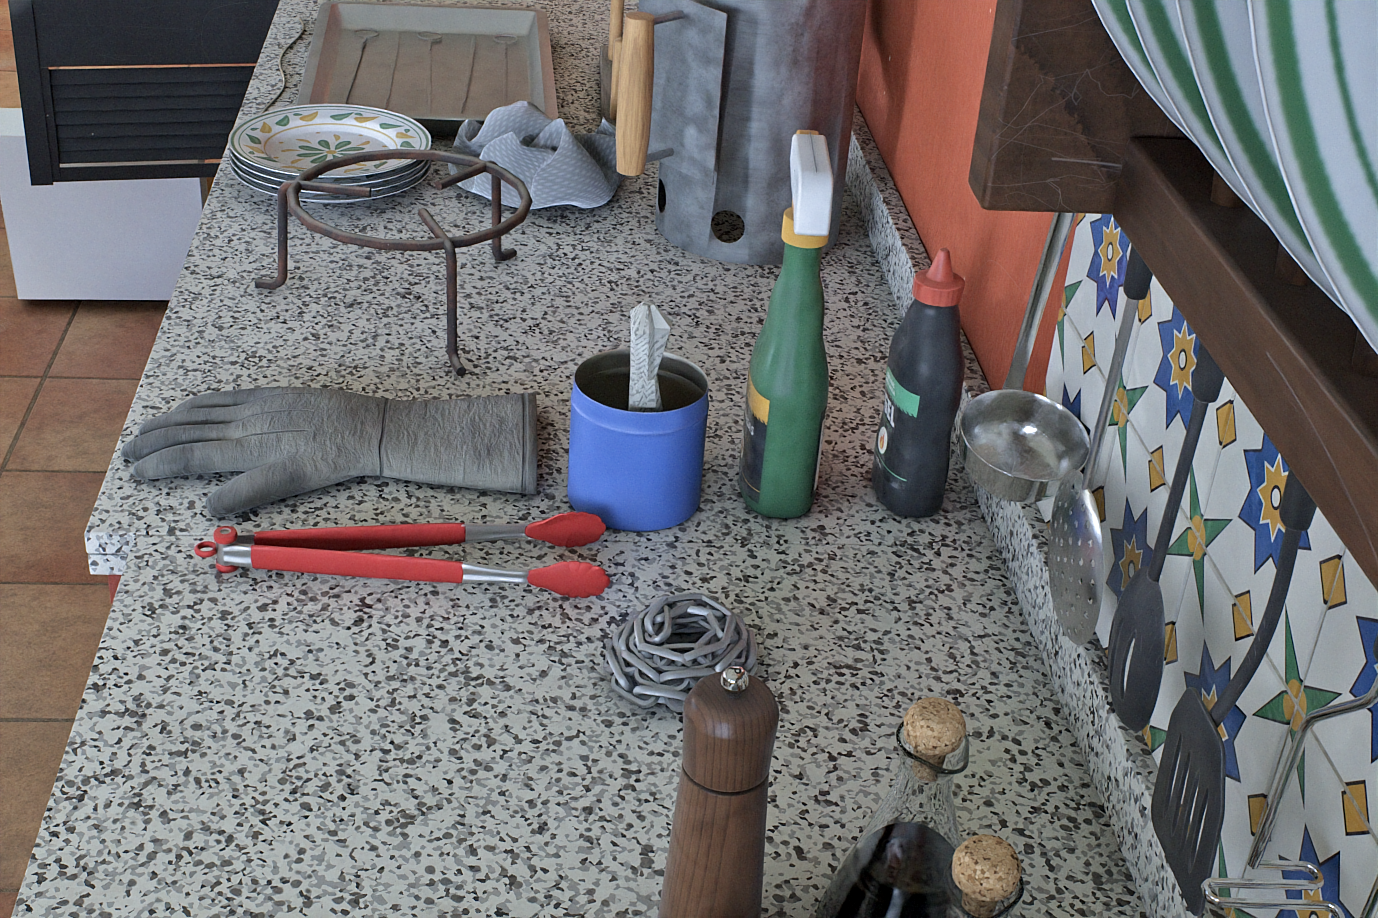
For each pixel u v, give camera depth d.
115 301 3.560
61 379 3.280
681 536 1.305
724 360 1.545
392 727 1.101
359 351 1.514
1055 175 0.445
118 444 1.360
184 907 0.962
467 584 1.235
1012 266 1.366
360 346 1.521
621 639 1.149
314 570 1.222
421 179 1.791
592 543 1.289
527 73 2.136
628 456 1.272
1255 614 0.901
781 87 1.628
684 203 1.716
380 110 1.878
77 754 1.060
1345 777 0.804
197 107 3.208
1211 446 0.960
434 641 1.178
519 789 1.061
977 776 1.099
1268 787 0.885
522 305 1.609
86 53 3.105
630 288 1.655
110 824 1.012
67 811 1.019
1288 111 0.276
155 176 3.247
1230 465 0.935
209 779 1.050
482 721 1.112
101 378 3.296
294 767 1.064
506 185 1.780
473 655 1.168
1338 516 0.326
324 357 1.500
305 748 1.079
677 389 1.347
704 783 0.891
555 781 1.069
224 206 1.749
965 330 1.499
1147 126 0.440
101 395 3.240
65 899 0.961
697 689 0.888
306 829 1.020
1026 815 1.072
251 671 1.138
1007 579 1.287
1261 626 0.820
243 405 1.366
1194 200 0.406
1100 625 1.129
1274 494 0.882
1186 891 0.873
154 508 1.289
